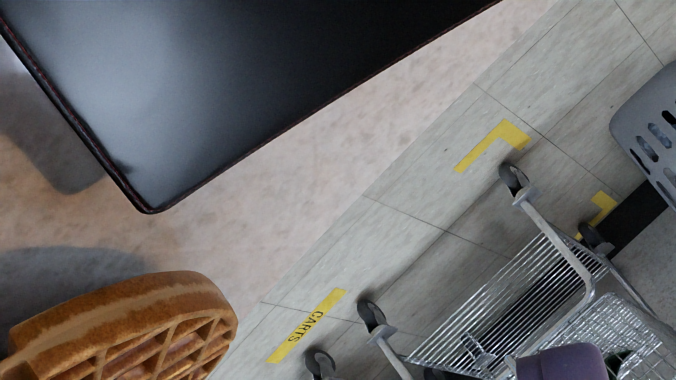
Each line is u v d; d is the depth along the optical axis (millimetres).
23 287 291
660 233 2730
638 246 2746
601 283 2769
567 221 2634
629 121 2300
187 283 285
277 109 266
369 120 351
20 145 248
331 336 2270
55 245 288
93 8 196
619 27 2023
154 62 221
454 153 2004
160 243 324
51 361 232
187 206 319
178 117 241
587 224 2701
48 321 236
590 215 2701
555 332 2071
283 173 342
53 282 300
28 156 253
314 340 2230
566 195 2505
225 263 360
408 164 1924
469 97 1878
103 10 198
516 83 1946
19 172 255
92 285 315
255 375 2170
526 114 2066
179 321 274
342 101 332
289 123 274
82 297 246
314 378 2224
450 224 2230
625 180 2667
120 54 212
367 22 262
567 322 2067
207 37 227
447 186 2090
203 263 350
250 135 267
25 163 254
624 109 2306
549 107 2104
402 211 2049
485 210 2287
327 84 272
